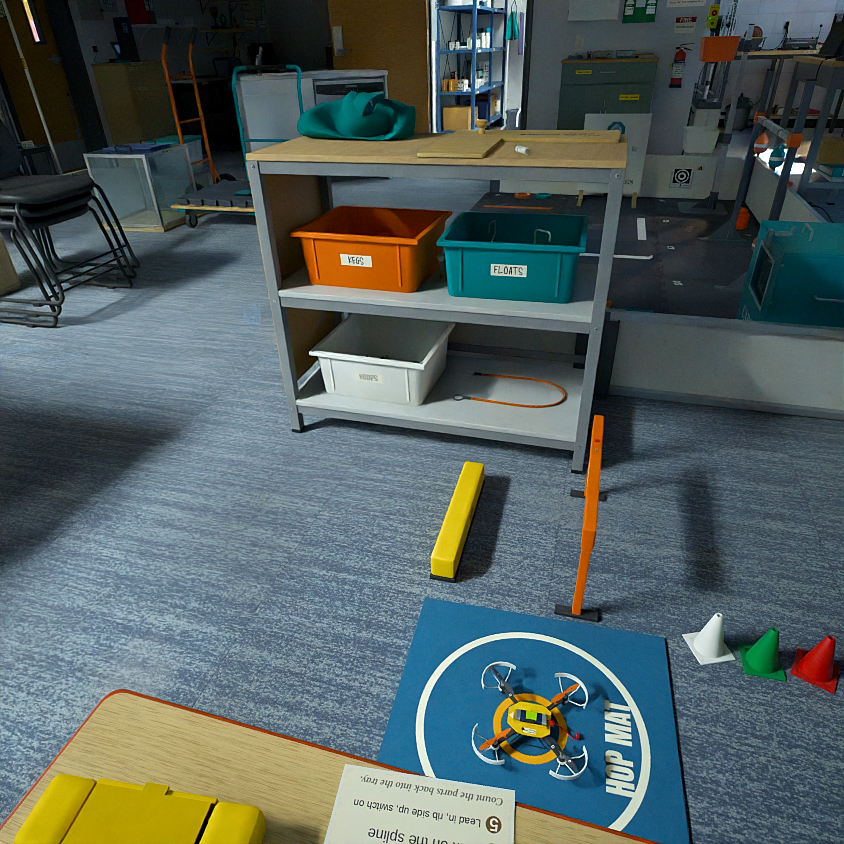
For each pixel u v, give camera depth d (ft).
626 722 3.516
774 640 3.685
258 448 6.059
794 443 5.884
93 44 19.507
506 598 4.347
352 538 4.918
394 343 6.683
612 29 16.826
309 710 3.655
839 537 4.779
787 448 5.816
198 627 4.202
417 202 15.198
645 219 13.071
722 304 8.861
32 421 6.623
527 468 5.657
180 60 23.422
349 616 4.248
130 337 8.498
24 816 1.164
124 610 4.347
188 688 3.802
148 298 9.819
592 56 17.095
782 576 4.453
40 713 3.685
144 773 1.228
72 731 3.582
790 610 4.190
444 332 6.186
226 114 24.418
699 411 6.429
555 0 16.848
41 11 18.392
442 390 6.162
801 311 6.251
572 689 3.570
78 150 20.290
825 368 6.039
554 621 4.140
